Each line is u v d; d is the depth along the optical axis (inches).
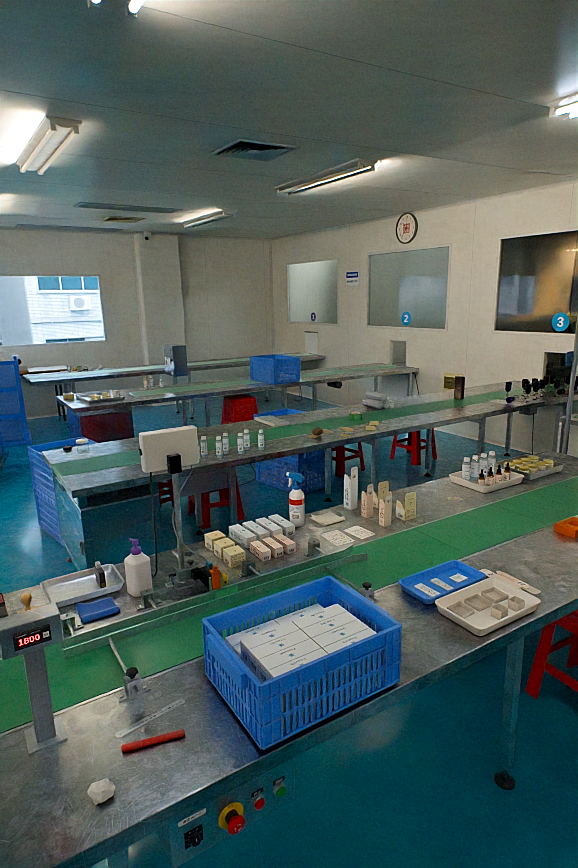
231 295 389.05
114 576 78.69
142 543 128.39
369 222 307.49
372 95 115.85
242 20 83.56
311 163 173.73
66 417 336.36
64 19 82.57
